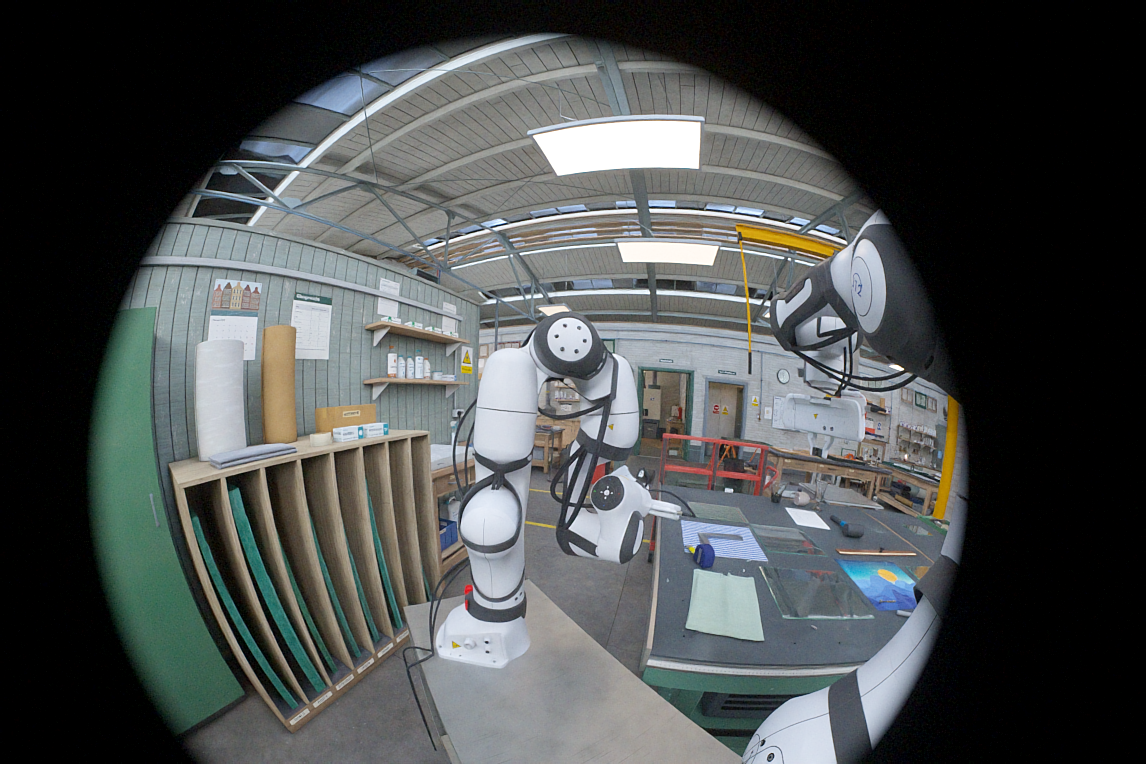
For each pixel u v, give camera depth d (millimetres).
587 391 535
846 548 858
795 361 5733
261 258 1029
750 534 1104
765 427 6471
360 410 1614
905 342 75
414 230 5124
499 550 495
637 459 7526
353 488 1313
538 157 2807
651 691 511
